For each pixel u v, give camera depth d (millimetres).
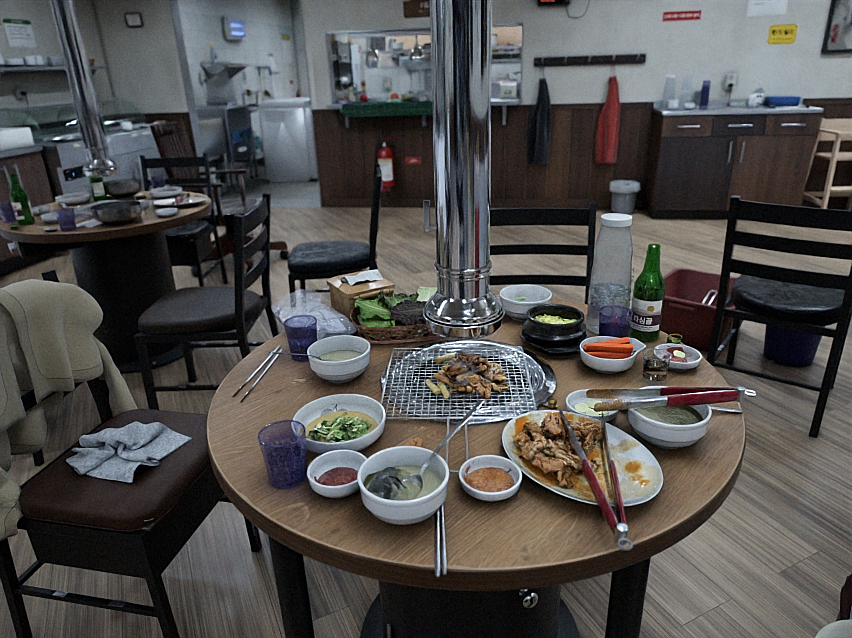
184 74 5935
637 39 5126
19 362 1458
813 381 2596
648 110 5323
